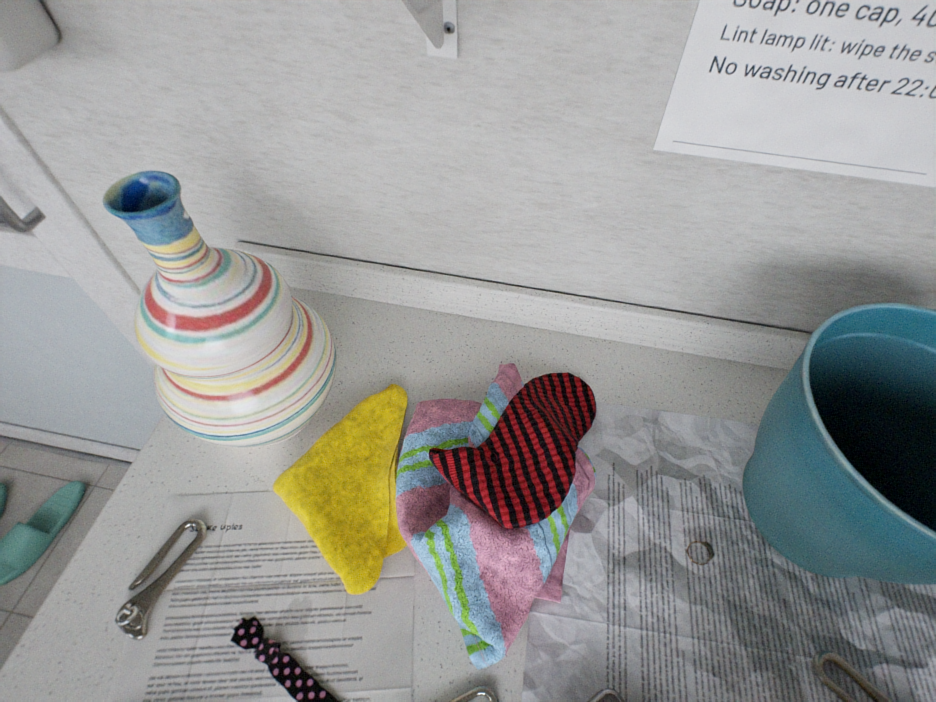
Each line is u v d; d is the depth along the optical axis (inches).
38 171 20.94
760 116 14.11
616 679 14.85
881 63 12.59
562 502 15.94
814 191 15.61
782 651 15.37
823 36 12.38
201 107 17.42
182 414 15.47
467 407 18.81
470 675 14.84
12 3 14.51
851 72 12.87
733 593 16.28
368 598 15.93
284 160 18.52
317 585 16.10
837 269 17.68
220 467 18.30
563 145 15.99
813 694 14.76
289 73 15.84
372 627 15.47
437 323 22.36
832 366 16.71
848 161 14.62
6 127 19.40
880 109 13.41
